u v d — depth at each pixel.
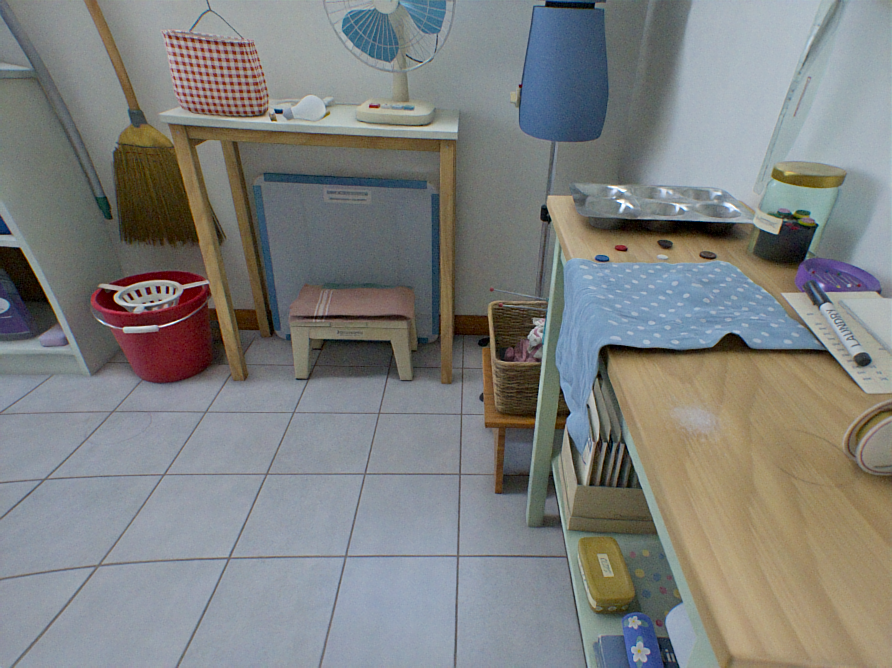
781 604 0.329
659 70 1.478
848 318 0.595
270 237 1.865
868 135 0.721
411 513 1.380
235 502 1.390
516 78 1.676
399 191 1.811
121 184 1.736
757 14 1.002
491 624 1.151
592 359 0.574
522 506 1.414
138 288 1.751
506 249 1.954
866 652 0.313
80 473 1.463
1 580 1.237
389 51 1.432
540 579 1.242
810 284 0.620
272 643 1.104
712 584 0.337
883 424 0.396
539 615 1.172
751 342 0.568
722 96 1.111
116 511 1.362
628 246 0.799
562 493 1.159
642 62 1.625
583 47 1.294
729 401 0.492
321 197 1.812
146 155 1.692
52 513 1.362
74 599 1.189
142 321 1.641
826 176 0.690
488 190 1.845
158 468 1.479
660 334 0.574
